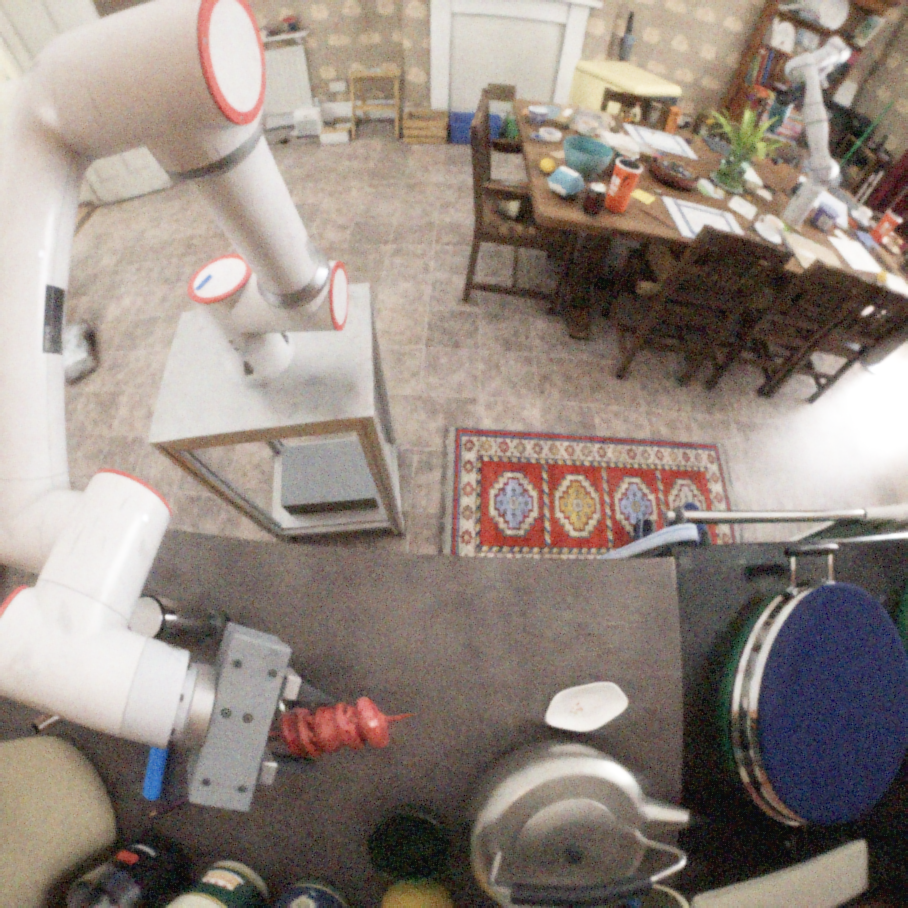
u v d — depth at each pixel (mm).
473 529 1509
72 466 1579
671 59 2234
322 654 505
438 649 513
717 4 1751
